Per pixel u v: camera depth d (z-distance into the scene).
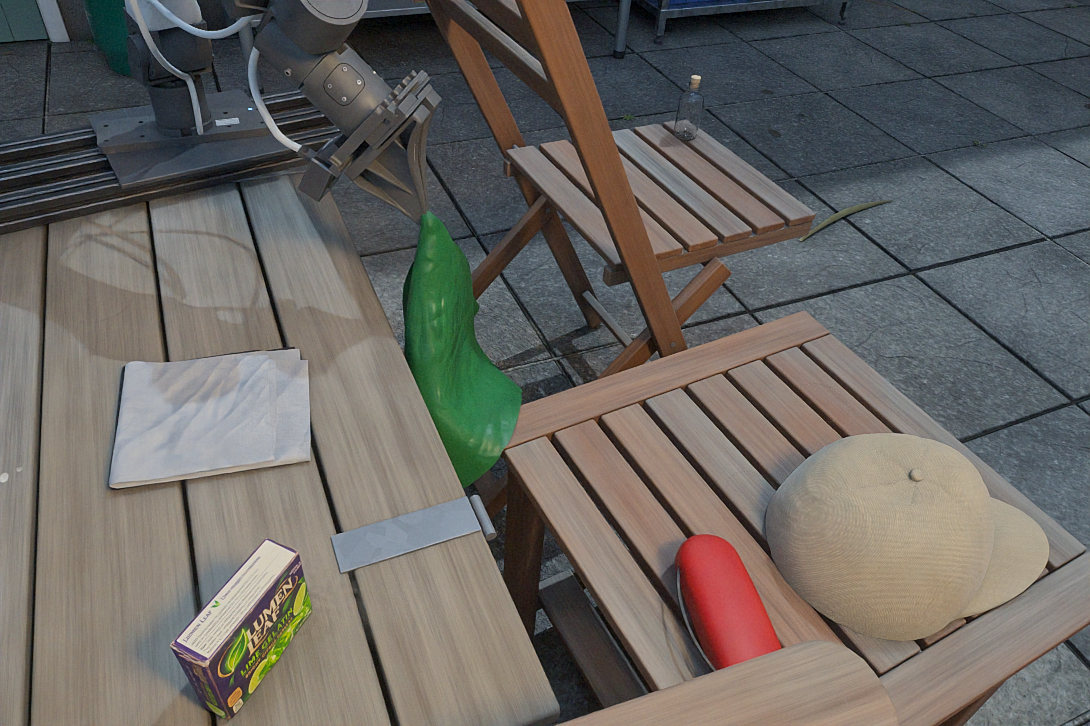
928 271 1.912
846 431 0.869
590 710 1.069
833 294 1.818
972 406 1.567
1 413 0.679
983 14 3.417
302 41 0.614
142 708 0.504
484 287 1.420
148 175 0.912
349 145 0.677
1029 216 2.140
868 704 0.433
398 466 0.663
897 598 0.657
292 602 0.524
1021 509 0.801
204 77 2.467
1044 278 1.921
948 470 0.676
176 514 0.614
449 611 0.567
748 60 2.850
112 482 0.617
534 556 0.973
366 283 0.846
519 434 0.834
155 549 0.590
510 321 1.671
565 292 1.758
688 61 2.807
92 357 0.737
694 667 0.654
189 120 0.958
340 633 0.550
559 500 0.774
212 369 0.723
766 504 0.786
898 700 0.643
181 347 0.755
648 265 1.000
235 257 0.866
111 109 2.279
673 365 0.930
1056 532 0.782
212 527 0.607
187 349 0.753
